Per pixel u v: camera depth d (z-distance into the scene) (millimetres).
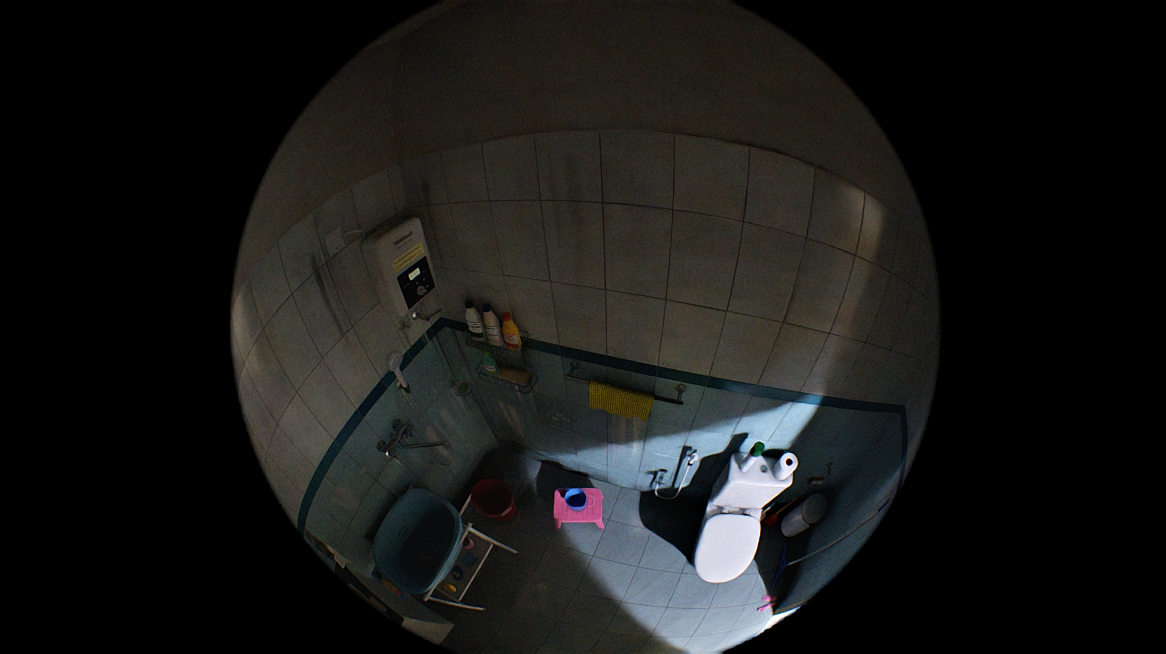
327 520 683
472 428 1937
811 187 594
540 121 775
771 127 553
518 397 1700
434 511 1274
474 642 804
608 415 1499
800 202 638
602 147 769
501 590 1332
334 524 724
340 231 827
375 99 703
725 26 367
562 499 1755
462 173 962
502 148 860
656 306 1030
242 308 351
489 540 1272
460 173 964
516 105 756
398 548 1020
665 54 527
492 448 2218
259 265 442
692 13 372
